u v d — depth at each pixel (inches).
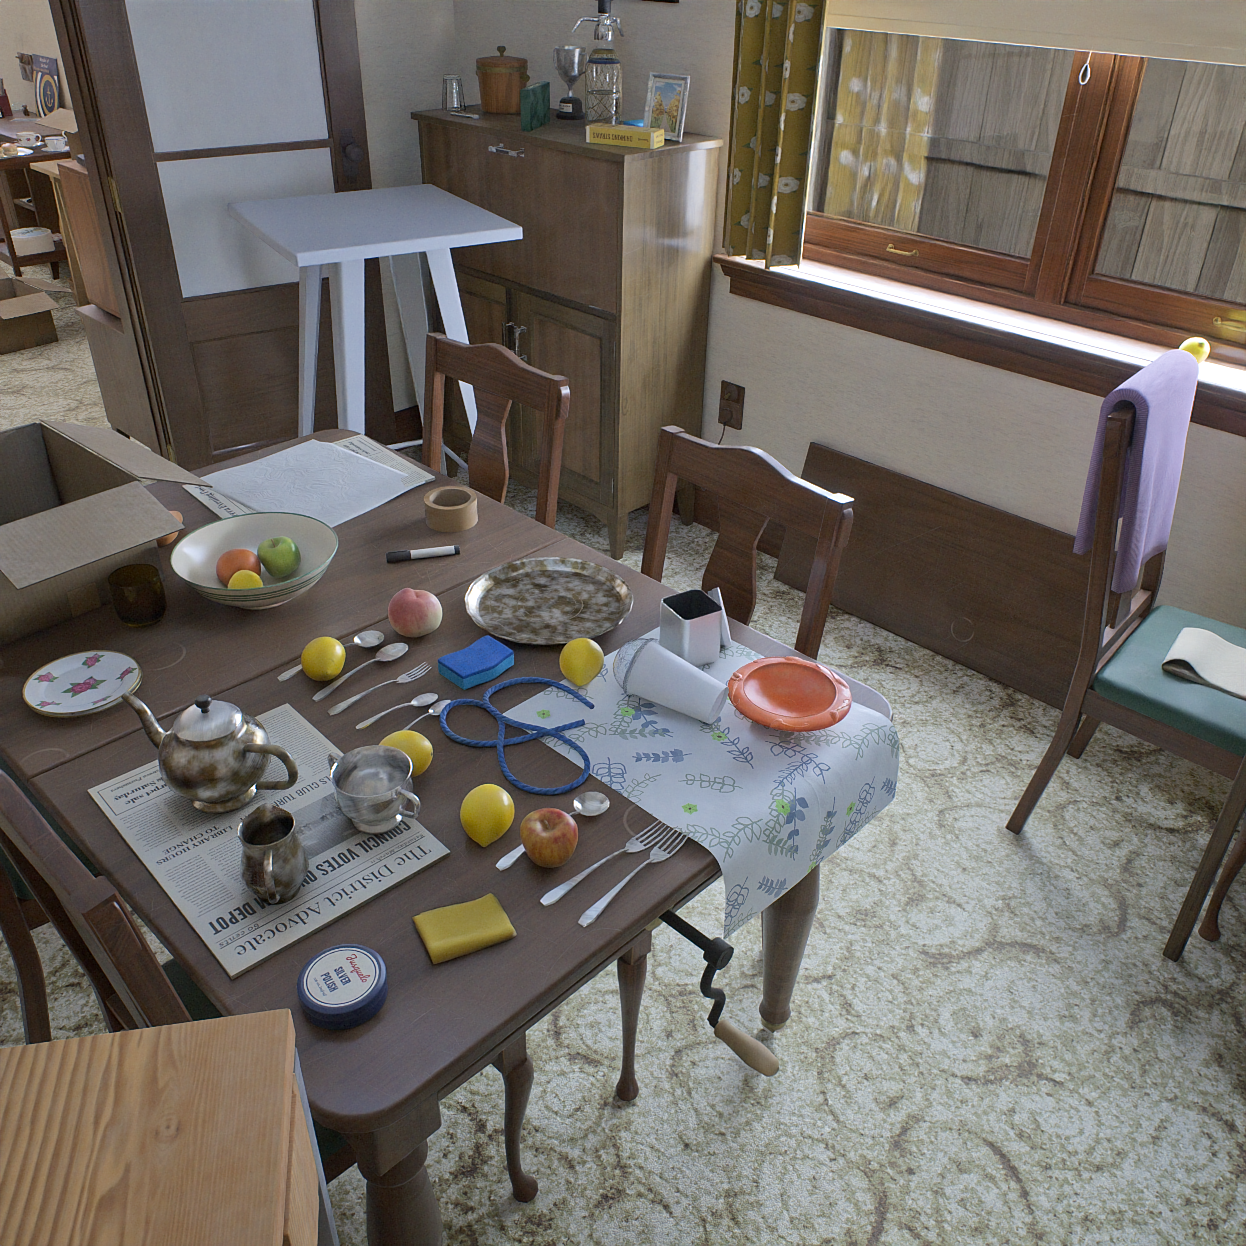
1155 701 85.77
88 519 68.04
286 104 127.85
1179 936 86.60
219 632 70.72
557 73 137.50
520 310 134.66
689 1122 75.46
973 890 93.98
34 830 41.77
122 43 115.71
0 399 181.27
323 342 143.30
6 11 241.05
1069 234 106.68
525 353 137.08
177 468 77.54
